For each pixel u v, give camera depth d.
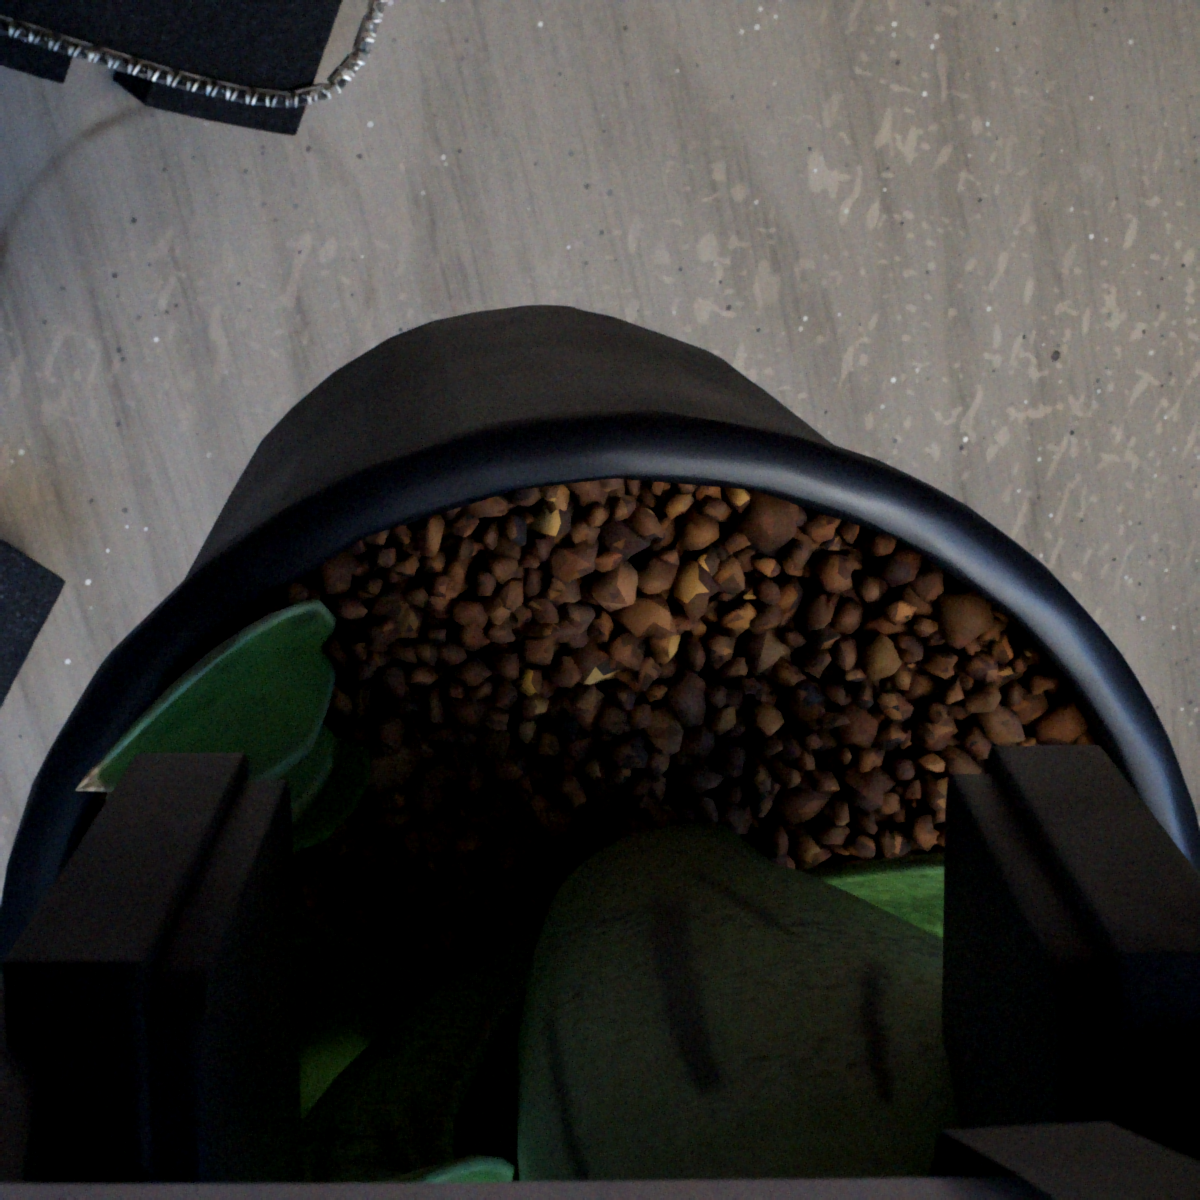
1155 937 0.117
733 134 0.551
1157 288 0.604
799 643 0.227
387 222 0.529
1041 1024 0.121
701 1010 0.160
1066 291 0.595
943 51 0.563
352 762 0.223
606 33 0.533
